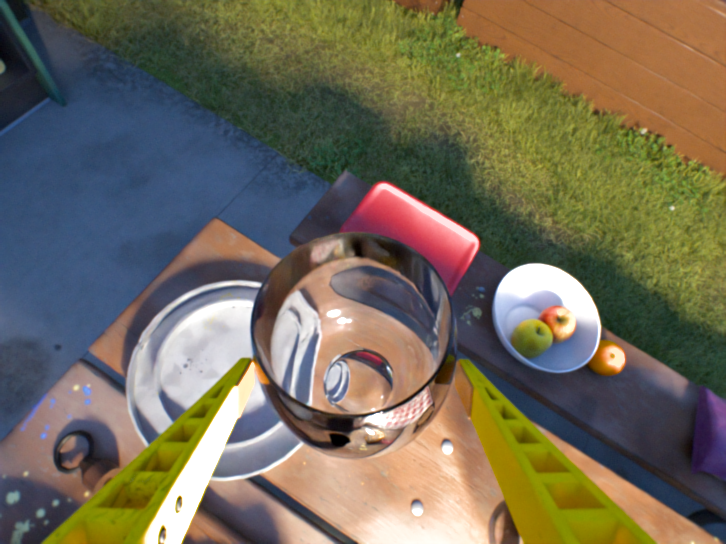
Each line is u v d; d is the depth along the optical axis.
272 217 1.480
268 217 1.478
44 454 0.454
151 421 0.481
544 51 1.883
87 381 0.491
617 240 1.681
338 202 1.012
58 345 1.205
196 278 0.562
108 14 1.757
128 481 0.096
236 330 0.534
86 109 1.549
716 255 1.731
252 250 0.591
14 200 1.363
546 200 1.709
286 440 0.495
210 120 1.611
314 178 1.573
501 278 0.994
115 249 1.348
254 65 1.754
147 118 1.572
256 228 1.453
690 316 1.546
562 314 0.886
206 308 0.525
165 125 1.571
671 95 1.738
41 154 1.446
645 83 1.758
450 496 0.500
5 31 1.251
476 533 0.487
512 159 1.772
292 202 1.517
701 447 0.849
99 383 0.492
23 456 0.450
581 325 0.910
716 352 1.510
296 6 1.964
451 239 0.932
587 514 0.088
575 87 1.930
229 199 1.484
